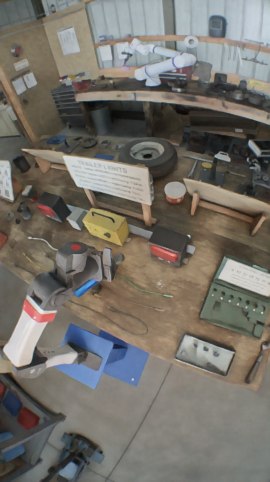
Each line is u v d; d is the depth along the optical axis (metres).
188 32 1.585
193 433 1.088
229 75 1.866
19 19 1.332
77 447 0.906
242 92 1.657
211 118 2.288
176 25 1.545
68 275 0.407
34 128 2.896
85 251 0.424
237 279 0.766
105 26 1.758
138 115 3.194
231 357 0.671
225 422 1.099
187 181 0.801
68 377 1.391
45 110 2.901
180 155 1.284
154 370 1.388
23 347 0.361
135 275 0.890
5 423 1.018
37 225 1.101
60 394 1.313
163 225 1.007
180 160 1.256
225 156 2.244
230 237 0.936
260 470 0.780
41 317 0.369
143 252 0.942
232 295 0.785
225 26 1.237
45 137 1.708
